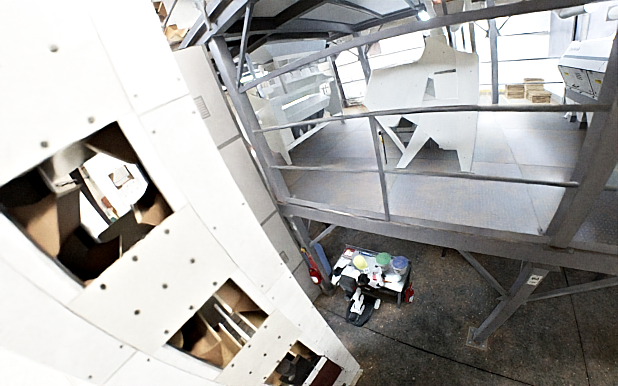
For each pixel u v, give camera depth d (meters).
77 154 0.617
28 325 0.225
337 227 5.760
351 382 2.398
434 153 2.672
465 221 1.538
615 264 0.656
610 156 0.519
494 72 2.894
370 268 3.322
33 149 0.248
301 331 1.133
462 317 2.600
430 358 2.298
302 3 1.999
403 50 13.827
